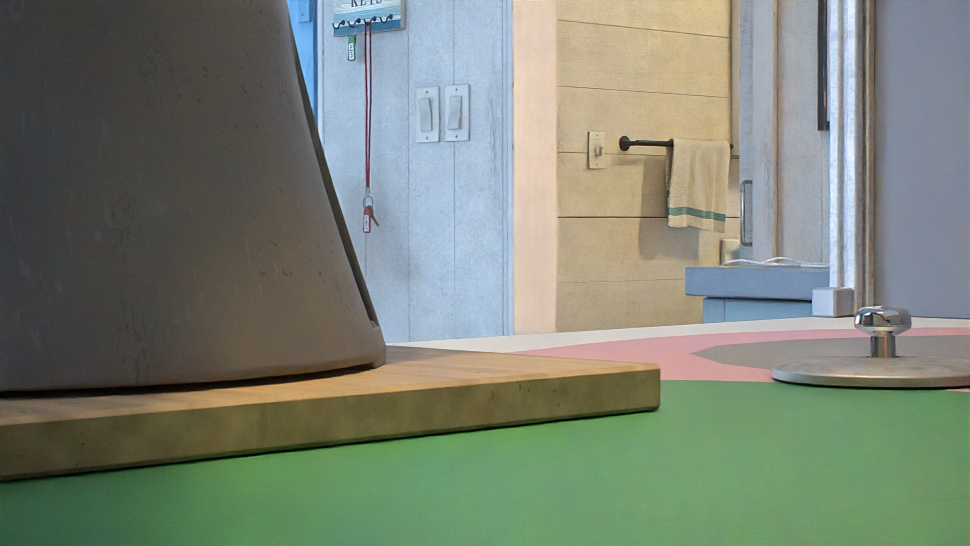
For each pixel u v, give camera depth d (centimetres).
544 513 36.8
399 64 391.7
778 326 102.9
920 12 111.6
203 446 44.9
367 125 394.5
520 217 368.8
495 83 370.4
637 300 586.9
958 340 90.2
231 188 50.4
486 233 373.2
